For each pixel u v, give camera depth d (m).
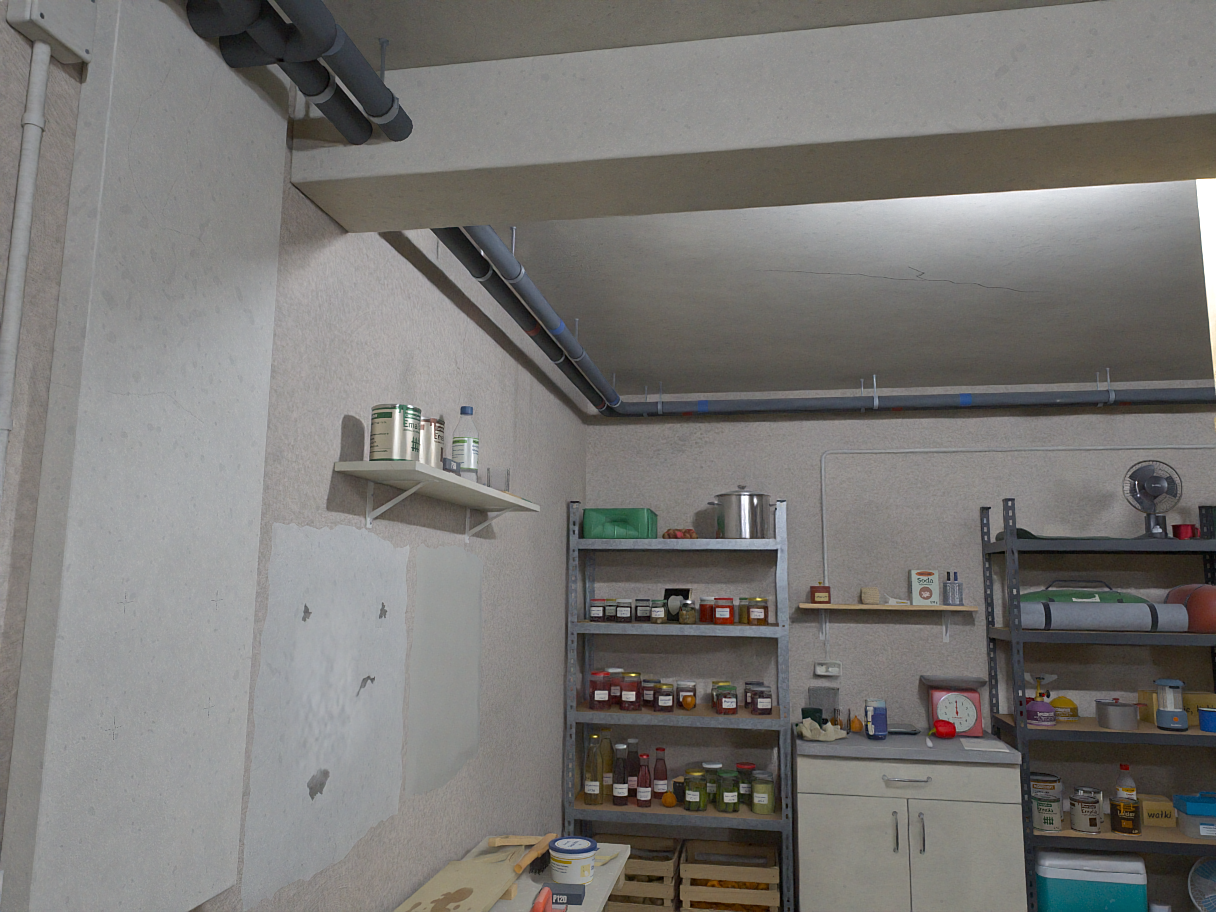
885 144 1.400
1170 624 3.324
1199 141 1.380
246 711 1.330
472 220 1.711
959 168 1.477
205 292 1.245
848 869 3.259
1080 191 2.001
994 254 2.383
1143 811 3.400
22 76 0.994
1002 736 3.700
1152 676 3.633
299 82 1.350
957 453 3.895
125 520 1.082
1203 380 3.761
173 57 1.184
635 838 3.842
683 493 4.084
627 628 3.616
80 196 1.054
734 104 1.428
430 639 2.176
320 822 1.625
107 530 1.052
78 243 1.045
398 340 2.023
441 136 1.514
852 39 1.409
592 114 1.470
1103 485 3.771
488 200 1.621
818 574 3.925
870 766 3.296
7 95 0.974
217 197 1.276
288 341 1.549
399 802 1.991
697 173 1.506
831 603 3.898
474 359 2.562
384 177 1.533
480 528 2.462
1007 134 1.365
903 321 2.989
